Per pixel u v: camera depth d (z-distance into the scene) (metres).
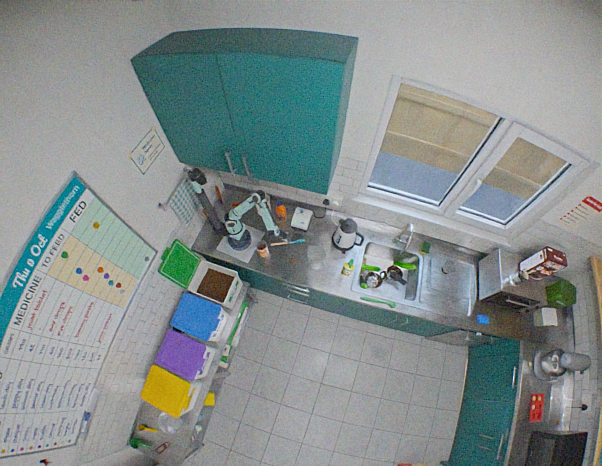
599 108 0.526
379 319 1.988
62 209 0.707
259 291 2.513
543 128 0.752
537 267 1.194
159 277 1.452
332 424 1.889
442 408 1.897
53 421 0.671
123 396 1.221
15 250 0.545
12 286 0.534
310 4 0.710
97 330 0.982
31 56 0.399
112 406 1.117
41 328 0.662
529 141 0.854
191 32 0.862
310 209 1.906
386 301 1.557
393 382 2.059
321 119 0.835
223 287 1.759
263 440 1.815
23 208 0.554
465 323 1.461
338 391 2.038
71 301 0.813
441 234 1.654
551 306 1.465
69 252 0.776
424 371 2.091
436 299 1.556
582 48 0.411
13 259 0.537
